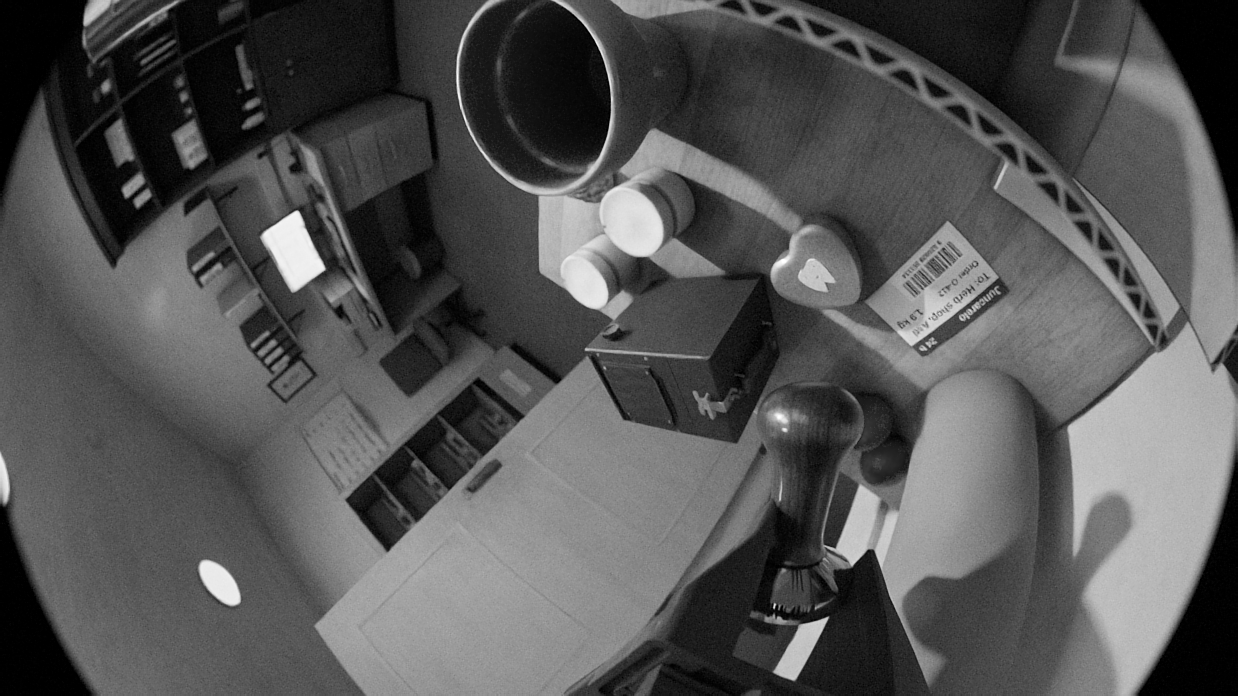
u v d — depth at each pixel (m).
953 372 0.245
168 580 0.643
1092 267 0.107
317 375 2.839
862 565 0.119
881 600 0.094
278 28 0.893
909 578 0.157
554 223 0.449
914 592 0.145
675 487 1.388
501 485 1.393
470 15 1.200
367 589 1.057
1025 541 0.119
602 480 1.413
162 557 0.701
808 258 0.252
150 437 1.147
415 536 1.228
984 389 0.209
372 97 1.770
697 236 0.340
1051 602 0.098
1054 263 0.139
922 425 0.256
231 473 2.085
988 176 0.149
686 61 0.233
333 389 2.948
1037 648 0.081
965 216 0.177
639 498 1.362
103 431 0.663
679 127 0.277
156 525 0.795
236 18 0.748
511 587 1.127
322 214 1.891
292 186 1.807
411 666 0.883
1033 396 0.192
